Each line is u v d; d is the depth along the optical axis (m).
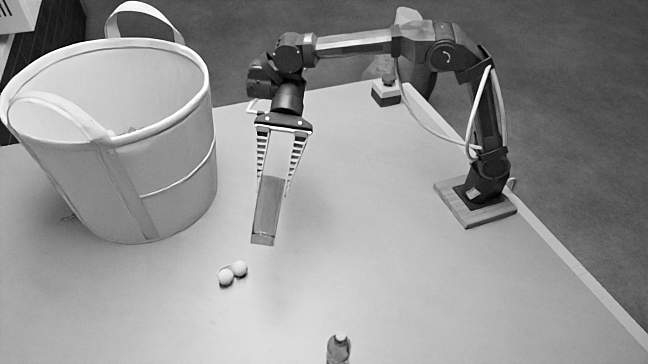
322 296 0.809
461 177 1.031
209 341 0.739
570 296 0.827
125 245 0.876
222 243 0.888
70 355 0.714
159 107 1.012
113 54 0.913
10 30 1.403
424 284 0.835
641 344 0.766
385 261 0.871
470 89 0.770
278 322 0.768
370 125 1.195
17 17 1.385
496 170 0.876
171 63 0.928
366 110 1.246
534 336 0.766
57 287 0.803
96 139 0.646
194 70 0.894
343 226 0.932
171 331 0.749
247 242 0.892
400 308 0.796
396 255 0.882
